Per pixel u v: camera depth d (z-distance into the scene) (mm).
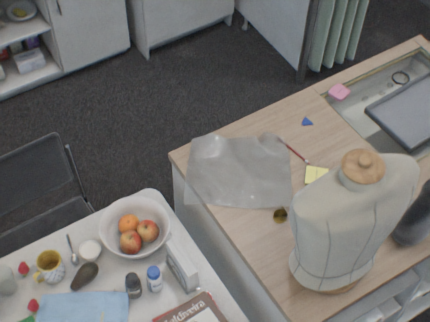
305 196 1594
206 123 3517
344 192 1568
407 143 2289
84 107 3577
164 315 2054
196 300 2080
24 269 2117
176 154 2257
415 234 1970
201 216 2275
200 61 3802
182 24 3720
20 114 3541
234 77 3727
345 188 1575
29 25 3360
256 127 2334
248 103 3608
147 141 3438
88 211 2644
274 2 3530
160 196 2342
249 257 2017
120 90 3656
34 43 3676
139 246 2155
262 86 3687
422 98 2420
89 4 3363
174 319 2041
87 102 3599
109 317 2059
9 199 2463
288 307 1919
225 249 2195
